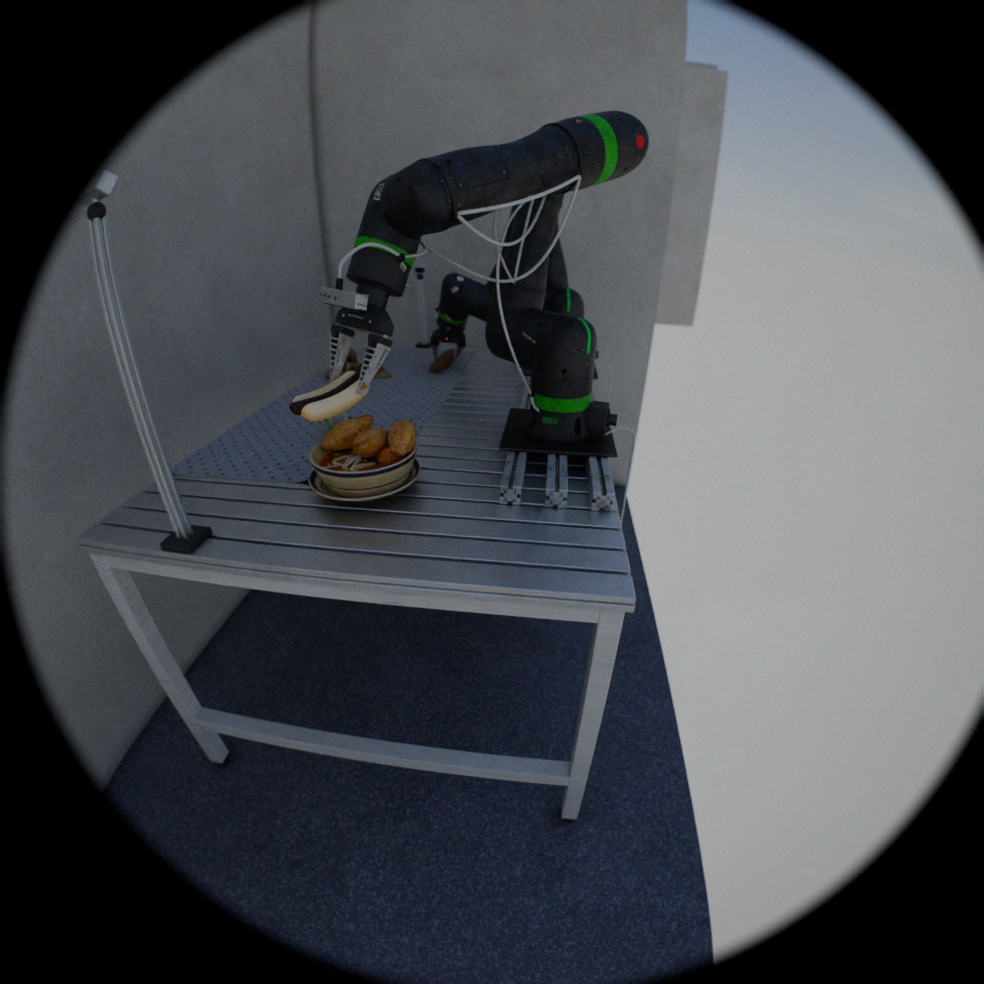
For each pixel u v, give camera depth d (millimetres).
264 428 1128
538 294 1016
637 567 1829
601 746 1169
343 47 1572
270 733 940
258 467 941
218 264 1328
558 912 827
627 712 1260
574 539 752
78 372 898
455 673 1365
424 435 1121
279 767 1073
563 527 782
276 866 865
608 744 1174
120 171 891
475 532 762
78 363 895
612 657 704
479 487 896
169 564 688
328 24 1521
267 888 818
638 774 1099
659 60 1520
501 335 1018
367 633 1489
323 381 1483
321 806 998
